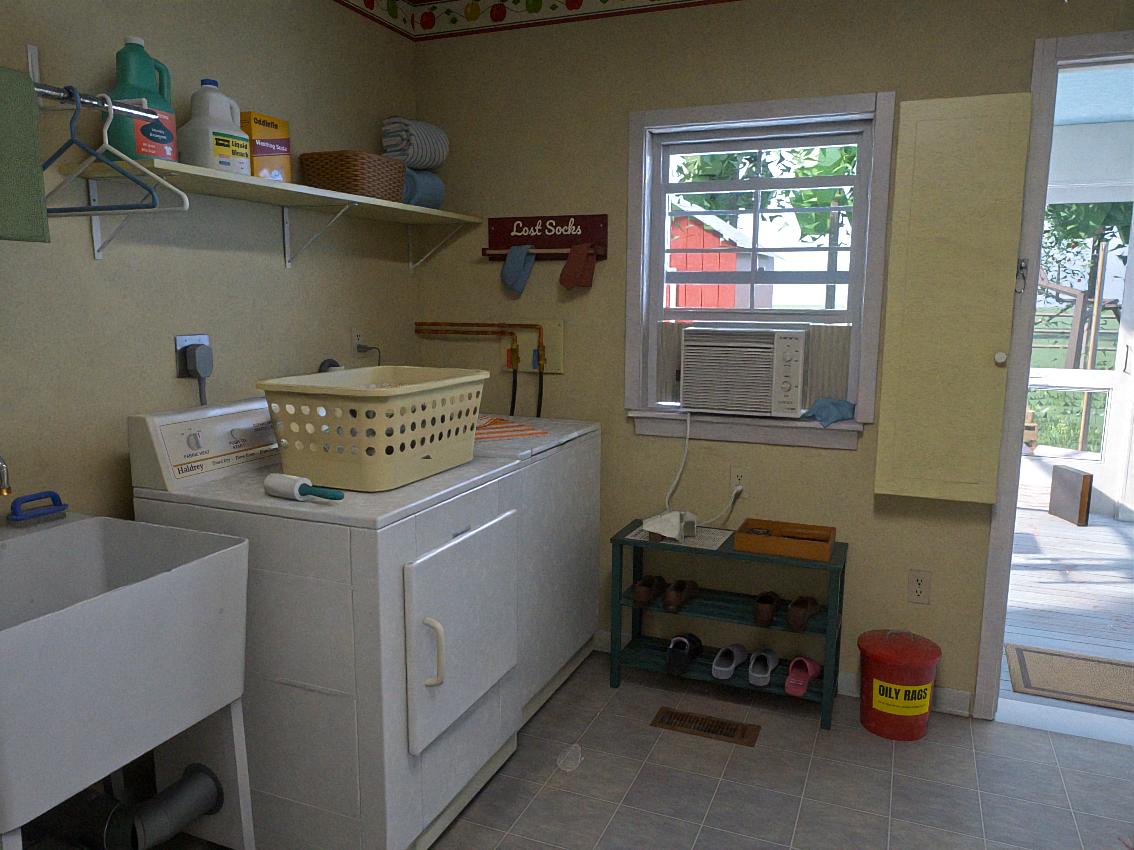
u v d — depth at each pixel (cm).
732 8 272.3
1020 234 248.9
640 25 284.4
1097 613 365.9
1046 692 291.3
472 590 205.8
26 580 177.5
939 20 250.2
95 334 202.5
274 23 250.2
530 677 259.6
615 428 309.7
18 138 147.2
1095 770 244.3
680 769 243.4
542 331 310.0
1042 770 244.1
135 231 210.9
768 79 271.2
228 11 233.7
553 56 297.8
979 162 241.3
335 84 277.5
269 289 255.8
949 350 251.7
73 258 195.9
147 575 187.3
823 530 278.8
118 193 205.7
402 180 272.2
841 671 289.6
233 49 236.3
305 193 225.6
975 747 256.3
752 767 244.6
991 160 240.1
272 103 251.6
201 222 229.9
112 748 148.0
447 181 321.3
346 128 284.3
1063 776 241.1
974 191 242.9
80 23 193.6
